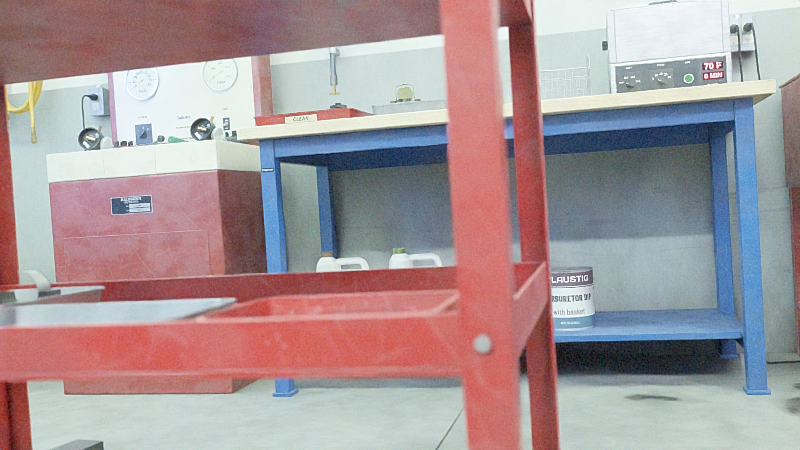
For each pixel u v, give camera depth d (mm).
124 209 2760
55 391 2928
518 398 574
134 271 2761
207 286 1098
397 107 2496
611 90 2523
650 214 2901
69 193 2814
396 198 3123
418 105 2482
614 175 2925
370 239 3154
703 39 2451
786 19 2769
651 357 2875
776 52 2781
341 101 3160
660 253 2898
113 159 2768
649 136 2834
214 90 3102
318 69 3178
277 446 2051
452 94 554
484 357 556
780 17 2773
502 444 556
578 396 2375
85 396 2808
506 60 3002
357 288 1047
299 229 3223
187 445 2111
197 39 951
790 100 2614
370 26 940
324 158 3088
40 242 3511
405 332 573
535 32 963
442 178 3077
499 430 556
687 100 2235
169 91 3147
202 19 859
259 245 2971
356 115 2596
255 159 2978
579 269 2543
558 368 2786
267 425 2264
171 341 617
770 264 2812
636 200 2910
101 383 2814
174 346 617
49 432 2337
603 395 2368
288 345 594
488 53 547
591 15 2923
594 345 2966
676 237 2883
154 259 2741
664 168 2883
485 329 555
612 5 2904
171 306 819
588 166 2946
